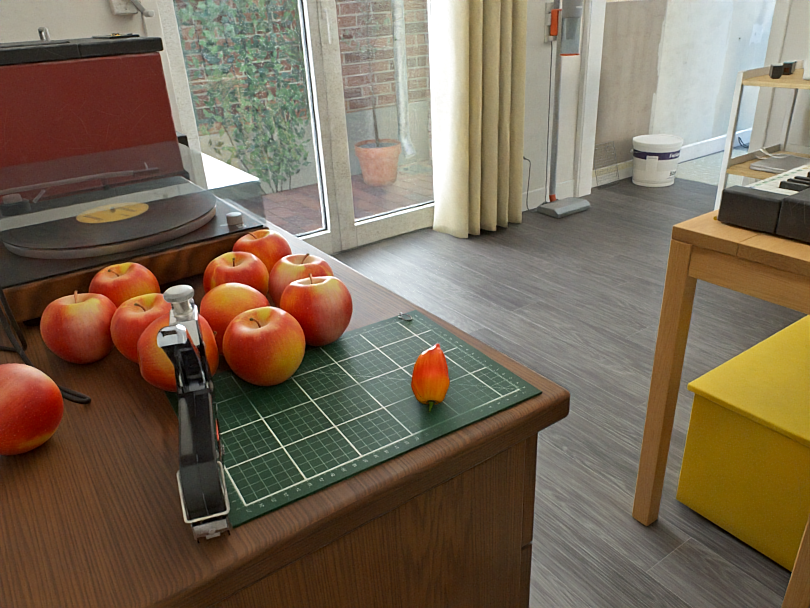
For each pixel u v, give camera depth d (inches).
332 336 26.68
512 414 22.31
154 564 17.09
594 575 49.89
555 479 59.99
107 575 16.85
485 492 23.82
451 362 25.54
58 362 27.61
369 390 24.02
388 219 122.17
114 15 81.22
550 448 64.12
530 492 25.80
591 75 131.41
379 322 29.11
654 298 93.66
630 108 147.44
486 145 114.60
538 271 105.24
